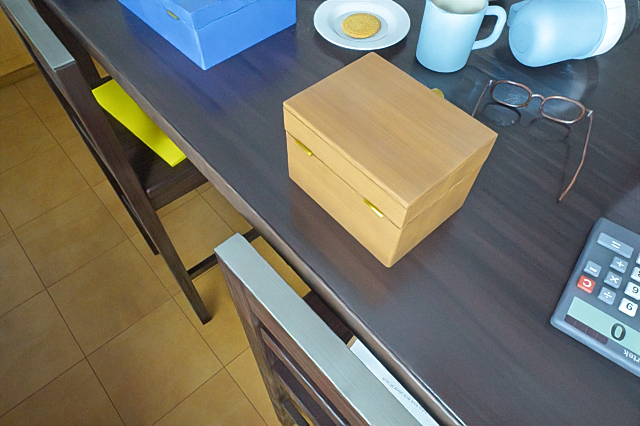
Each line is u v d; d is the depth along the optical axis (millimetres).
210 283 1638
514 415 374
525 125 572
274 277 456
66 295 1604
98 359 1476
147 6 644
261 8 627
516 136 560
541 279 447
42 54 661
